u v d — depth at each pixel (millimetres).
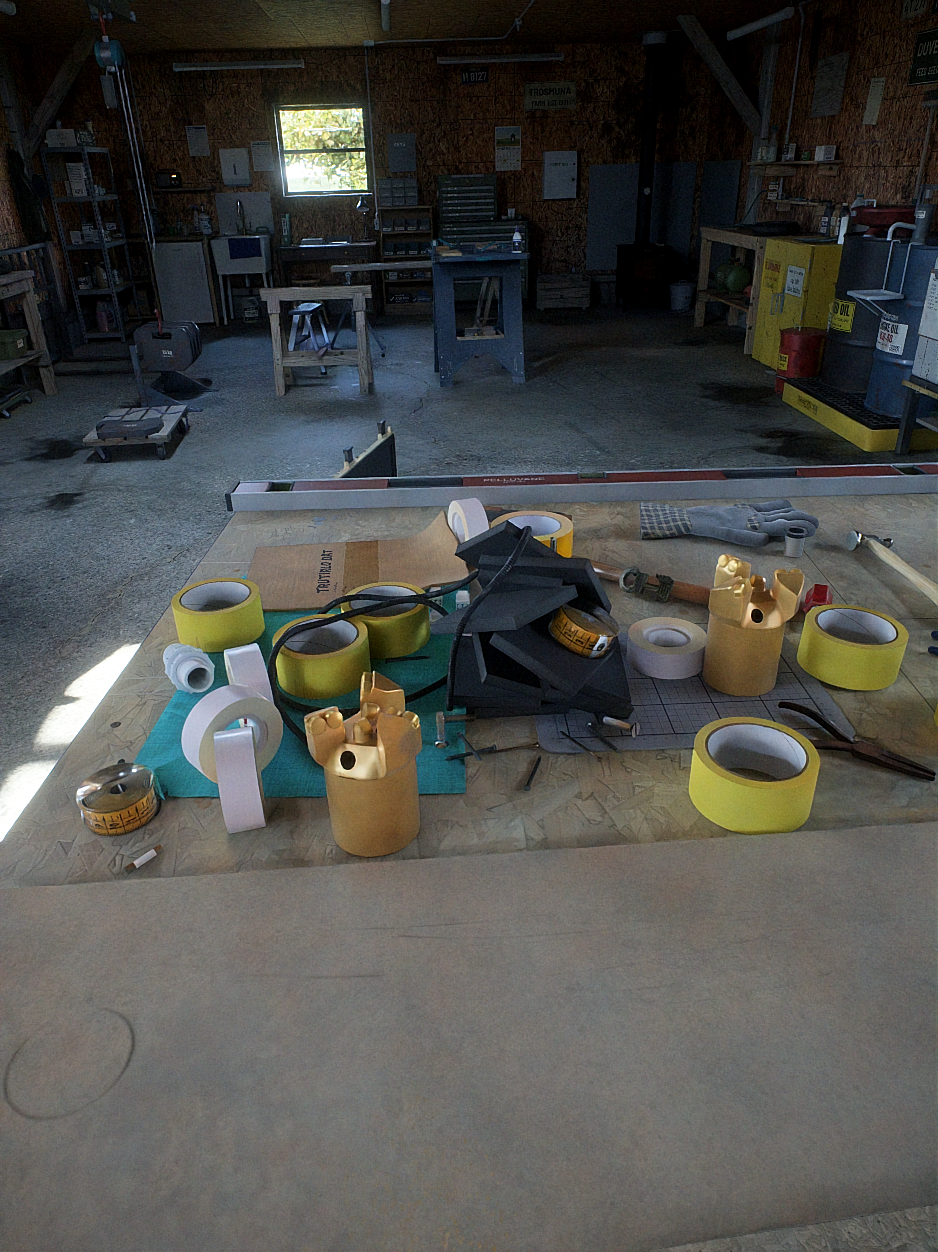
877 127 5961
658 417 5436
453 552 1166
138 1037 527
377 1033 525
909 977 550
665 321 8705
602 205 9535
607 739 800
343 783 645
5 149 7276
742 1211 430
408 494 1367
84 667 2846
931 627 979
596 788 743
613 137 9253
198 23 7009
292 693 884
